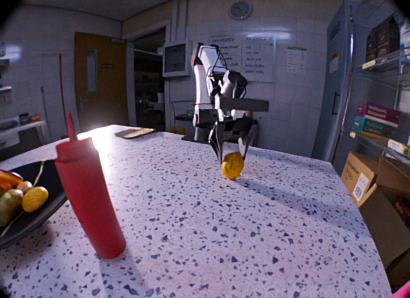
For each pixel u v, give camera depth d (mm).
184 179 420
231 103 325
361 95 753
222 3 1403
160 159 535
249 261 202
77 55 1542
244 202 336
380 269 133
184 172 456
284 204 326
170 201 331
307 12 1076
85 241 203
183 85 2020
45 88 1381
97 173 153
